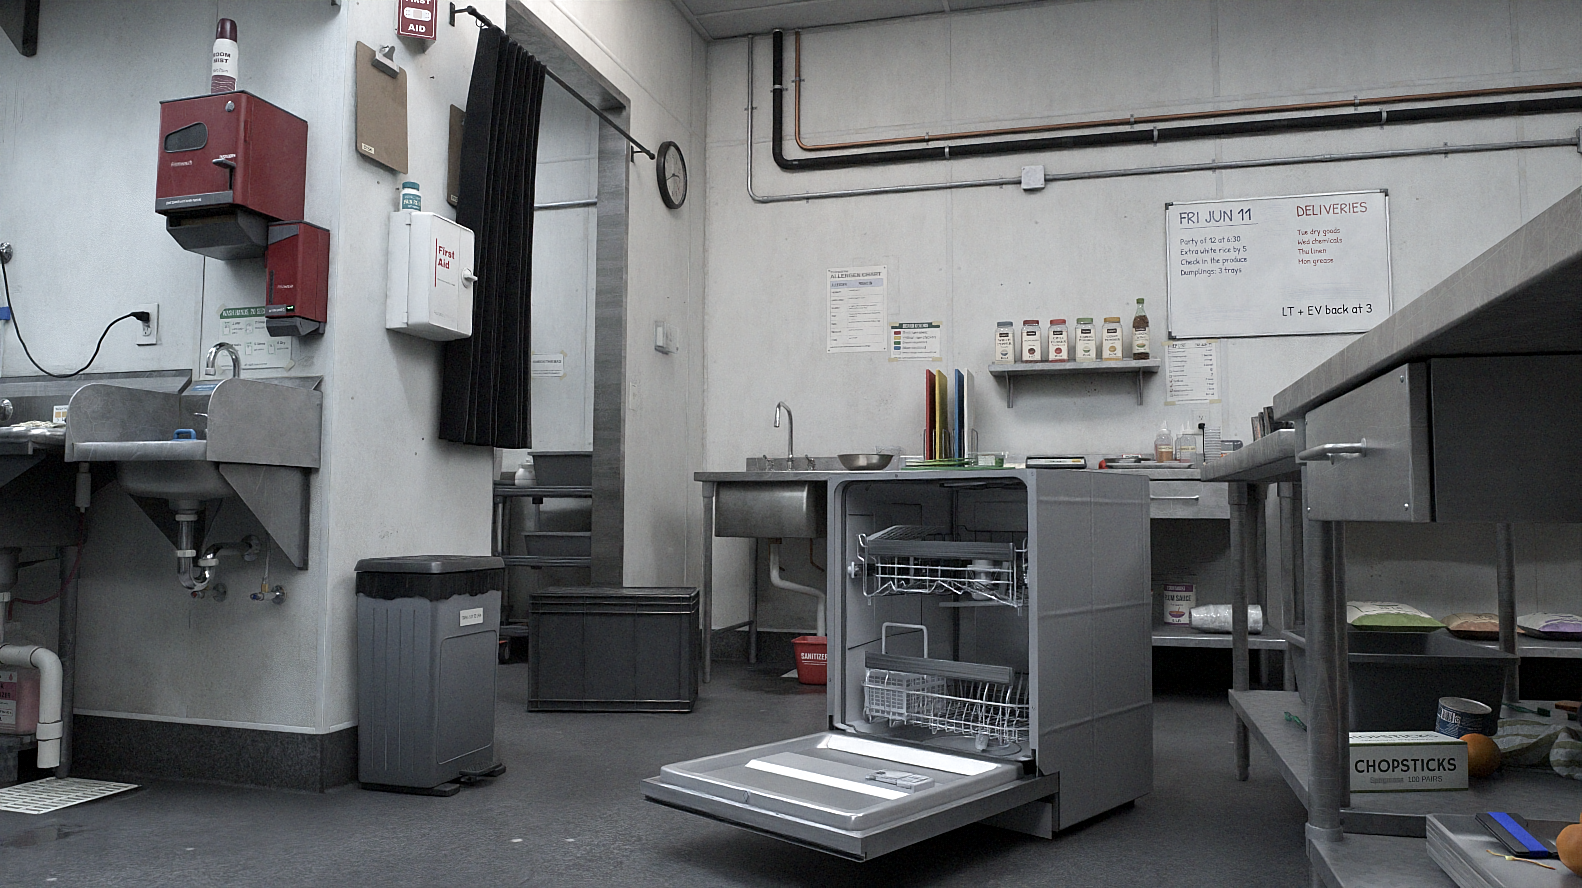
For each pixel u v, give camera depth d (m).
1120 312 4.996
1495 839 1.374
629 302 4.670
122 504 3.006
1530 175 4.561
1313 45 4.837
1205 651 4.792
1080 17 5.134
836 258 5.389
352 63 2.921
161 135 2.747
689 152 5.390
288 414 2.716
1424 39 4.710
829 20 5.411
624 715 3.897
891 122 5.357
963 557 2.549
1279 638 4.103
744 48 5.600
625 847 2.345
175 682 2.915
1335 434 1.267
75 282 3.108
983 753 2.467
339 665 2.843
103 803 2.633
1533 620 4.094
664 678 3.955
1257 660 4.730
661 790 2.259
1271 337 4.808
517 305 3.542
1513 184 4.577
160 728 2.910
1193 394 4.882
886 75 5.380
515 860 2.248
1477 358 0.957
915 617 2.978
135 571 2.978
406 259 3.044
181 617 2.924
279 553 2.848
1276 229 4.822
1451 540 4.557
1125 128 5.043
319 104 2.908
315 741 2.770
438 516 3.288
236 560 2.885
